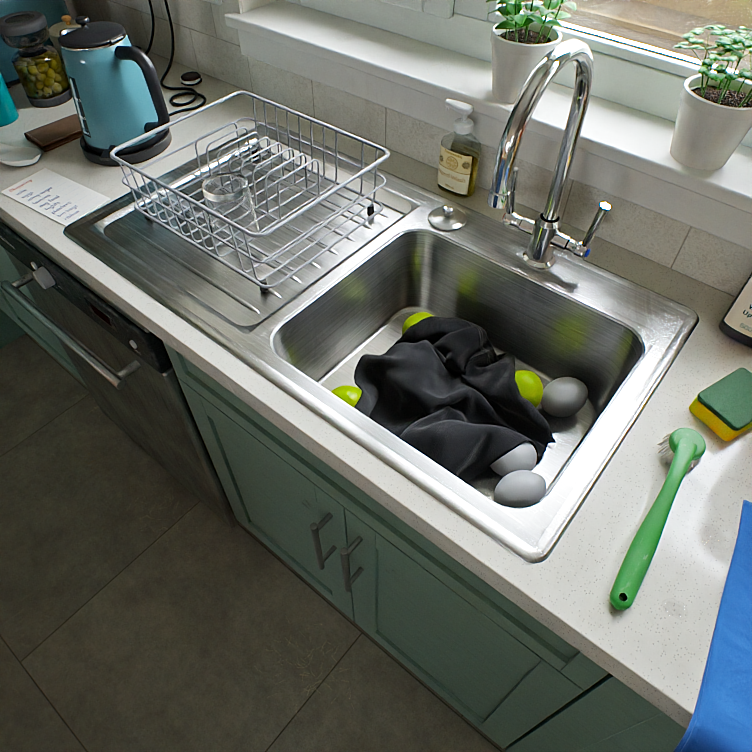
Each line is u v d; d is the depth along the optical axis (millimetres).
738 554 617
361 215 1027
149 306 870
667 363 793
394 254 1002
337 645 1411
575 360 943
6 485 1691
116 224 1011
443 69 1020
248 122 1242
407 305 1106
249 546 1575
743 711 518
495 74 918
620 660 552
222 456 1157
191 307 865
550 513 650
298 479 923
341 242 977
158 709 1317
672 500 629
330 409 743
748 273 851
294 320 865
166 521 1621
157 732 1286
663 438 707
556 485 673
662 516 620
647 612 582
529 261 924
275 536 1323
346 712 1316
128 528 1606
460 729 1294
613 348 881
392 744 1275
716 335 834
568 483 675
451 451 835
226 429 1019
